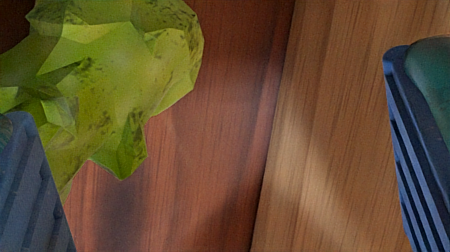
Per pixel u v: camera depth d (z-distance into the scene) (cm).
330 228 42.4
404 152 10.5
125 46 31.4
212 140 43.8
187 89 34.2
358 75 38.6
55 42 30.9
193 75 34.2
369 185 39.4
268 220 46.7
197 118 42.6
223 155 44.7
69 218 42.0
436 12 34.2
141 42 31.5
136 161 32.0
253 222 48.4
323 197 42.4
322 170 42.0
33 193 10.9
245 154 45.5
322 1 39.6
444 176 8.7
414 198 10.2
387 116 37.6
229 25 40.7
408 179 10.4
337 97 40.1
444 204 8.6
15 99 29.9
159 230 45.3
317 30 40.3
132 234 44.5
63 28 30.7
